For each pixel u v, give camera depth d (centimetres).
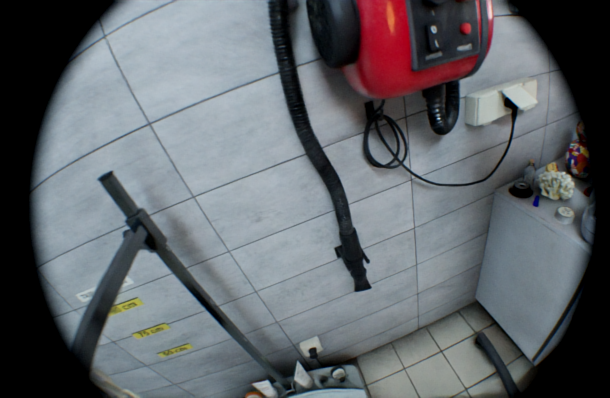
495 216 91.4
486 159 79.4
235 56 49.3
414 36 33.6
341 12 33.0
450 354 111.6
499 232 92.0
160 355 90.0
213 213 65.8
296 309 93.6
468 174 80.7
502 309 104.1
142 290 72.7
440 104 52.2
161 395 105.9
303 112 53.1
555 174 71.8
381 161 70.2
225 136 56.9
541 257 74.3
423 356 115.1
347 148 65.7
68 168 50.7
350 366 97.8
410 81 39.0
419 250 93.7
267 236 73.7
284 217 71.8
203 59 48.1
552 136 82.4
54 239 57.5
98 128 48.8
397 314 113.1
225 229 69.1
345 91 58.3
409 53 35.4
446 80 42.2
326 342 110.6
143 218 45.9
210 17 44.6
